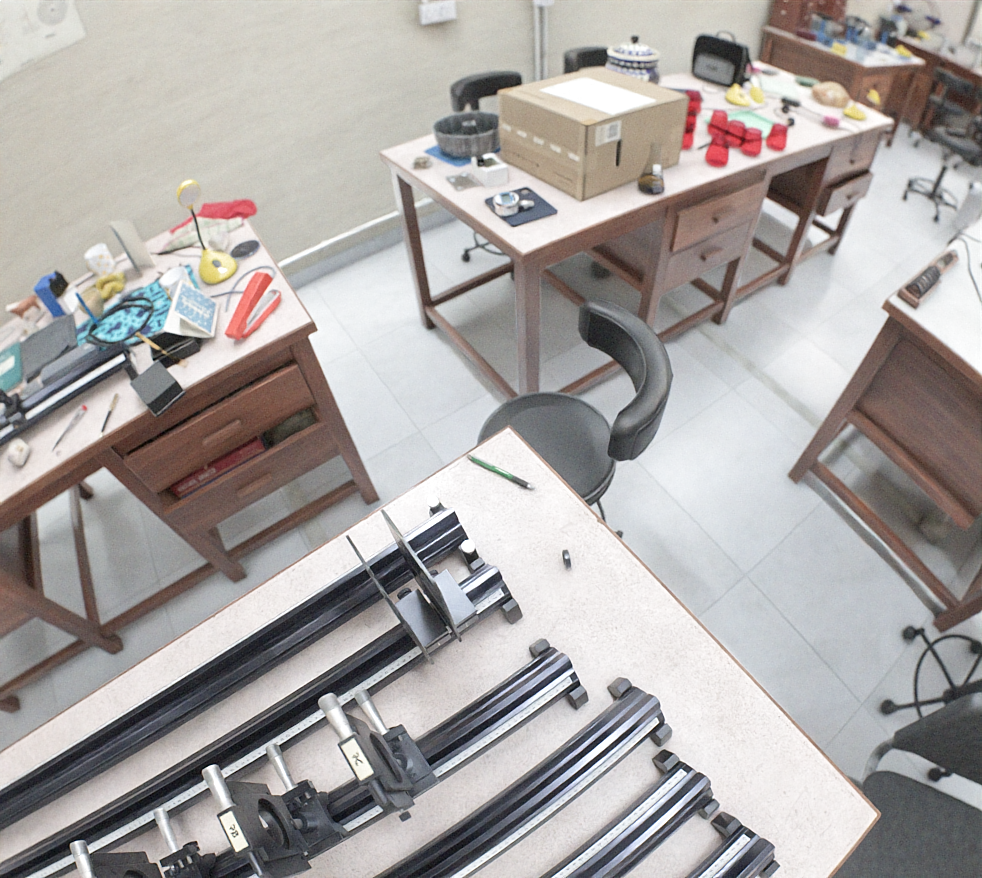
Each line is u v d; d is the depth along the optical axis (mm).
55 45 1304
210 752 612
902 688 1378
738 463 1939
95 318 1299
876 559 1652
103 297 1391
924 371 1220
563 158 1422
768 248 2507
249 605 830
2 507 993
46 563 1859
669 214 1585
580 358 2304
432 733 654
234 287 1353
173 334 1220
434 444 2088
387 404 2224
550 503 910
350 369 2361
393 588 793
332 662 770
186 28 1567
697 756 652
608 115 1312
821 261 2667
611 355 1254
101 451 1094
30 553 1382
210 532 1751
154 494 1308
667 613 781
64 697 1526
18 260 1743
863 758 1276
